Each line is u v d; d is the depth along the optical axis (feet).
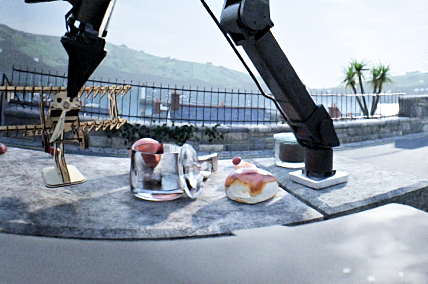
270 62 1.718
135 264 0.361
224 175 1.912
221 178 1.837
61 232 0.750
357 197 1.599
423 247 0.502
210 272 0.390
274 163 2.379
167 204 1.253
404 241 0.535
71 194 1.069
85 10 1.065
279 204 1.455
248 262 0.440
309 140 1.908
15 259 0.254
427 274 0.404
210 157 1.983
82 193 1.121
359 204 1.521
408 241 0.533
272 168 2.213
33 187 0.993
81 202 1.023
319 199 1.564
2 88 0.848
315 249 0.508
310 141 1.943
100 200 1.106
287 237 0.554
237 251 0.474
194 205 1.302
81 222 0.853
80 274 0.288
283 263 0.449
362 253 0.493
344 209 1.457
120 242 0.423
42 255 0.293
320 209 1.466
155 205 1.211
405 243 0.525
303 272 0.423
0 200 0.759
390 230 0.592
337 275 0.417
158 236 0.951
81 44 0.952
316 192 1.684
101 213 0.982
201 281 0.360
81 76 1.017
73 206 0.960
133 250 0.400
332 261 0.464
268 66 1.715
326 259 0.470
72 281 0.266
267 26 1.769
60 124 0.897
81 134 1.036
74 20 1.024
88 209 0.980
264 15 1.679
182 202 1.315
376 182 1.876
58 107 0.923
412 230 0.584
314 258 0.473
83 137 1.014
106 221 0.926
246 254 0.467
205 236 1.050
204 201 1.377
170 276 0.354
